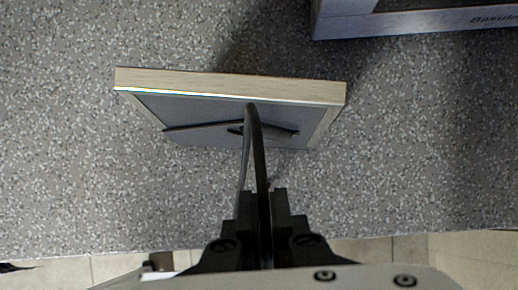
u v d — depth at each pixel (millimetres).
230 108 294
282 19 429
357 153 448
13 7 427
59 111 441
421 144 447
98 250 462
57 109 441
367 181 452
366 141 446
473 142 446
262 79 261
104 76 436
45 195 453
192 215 457
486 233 895
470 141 446
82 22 429
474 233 946
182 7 427
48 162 448
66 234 459
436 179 452
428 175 451
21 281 1383
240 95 263
